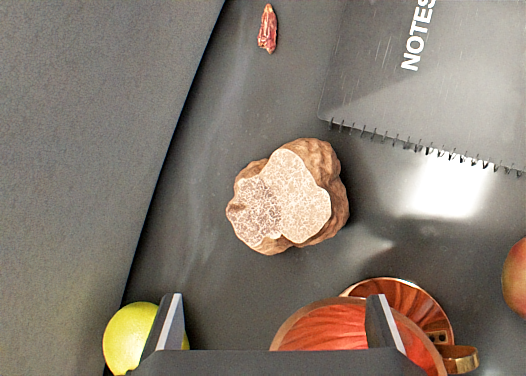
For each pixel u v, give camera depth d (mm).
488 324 392
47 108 279
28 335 315
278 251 363
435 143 389
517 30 384
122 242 397
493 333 391
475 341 393
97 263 372
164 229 426
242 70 421
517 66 383
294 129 414
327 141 411
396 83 393
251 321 414
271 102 417
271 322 412
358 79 397
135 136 370
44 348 335
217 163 422
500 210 393
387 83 394
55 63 273
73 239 337
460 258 396
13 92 250
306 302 409
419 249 400
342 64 399
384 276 400
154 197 428
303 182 352
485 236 394
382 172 405
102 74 315
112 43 313
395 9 395
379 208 404
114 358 358
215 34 425
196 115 425
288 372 185
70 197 322
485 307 392
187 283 422
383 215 404
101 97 321
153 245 427
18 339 306
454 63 389
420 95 391
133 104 356
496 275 392
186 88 411
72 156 313
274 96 417
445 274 397
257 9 421
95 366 406
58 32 267
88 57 297
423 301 394
